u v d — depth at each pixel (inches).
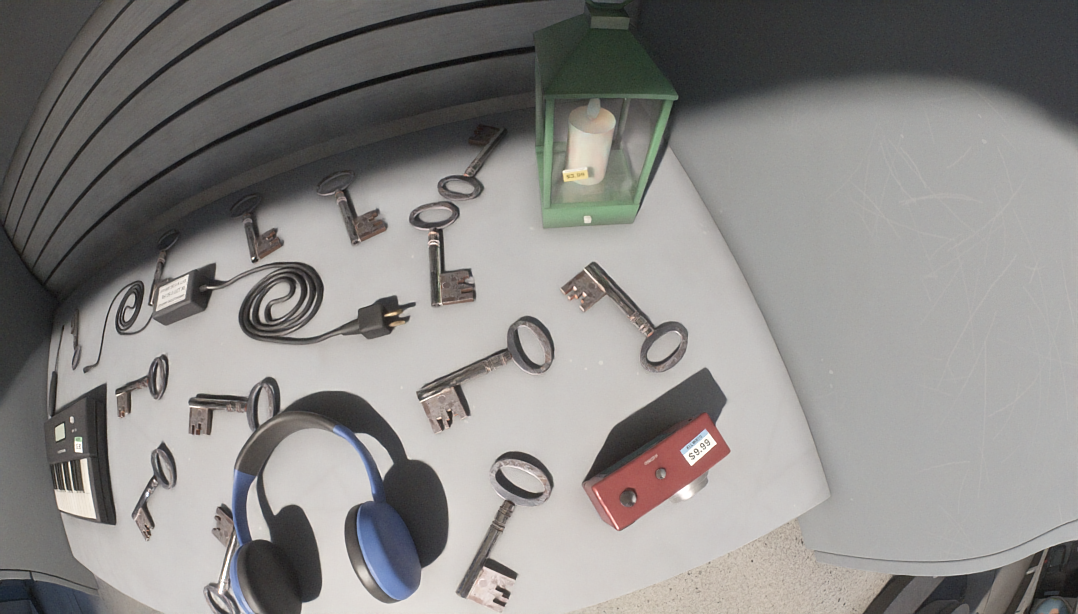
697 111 14.97
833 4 6.42
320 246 15.66
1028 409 3.39
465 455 12.45
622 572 10.96
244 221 15.84
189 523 10.57
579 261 15.40
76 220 12.12
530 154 17.73
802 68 8.77
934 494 6.73
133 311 14.28
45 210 8.32
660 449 10.20
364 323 13.28
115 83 7.93
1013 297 4.05
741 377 13.58
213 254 15.59
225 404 12.28
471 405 13.13
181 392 12.79
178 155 14.61
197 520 10.69
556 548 11.30
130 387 12.18
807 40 8.05
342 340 13.96
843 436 10.93
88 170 10.46
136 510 9.85
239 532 9.60
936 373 6.90
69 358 12.75
